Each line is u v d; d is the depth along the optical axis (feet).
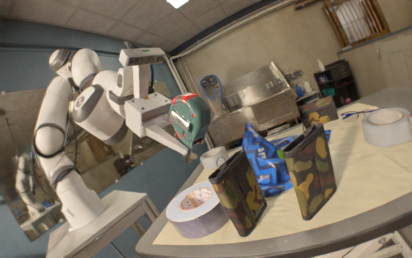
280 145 1.566
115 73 1.225
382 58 4.440
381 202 0.475
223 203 0.740
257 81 10.077
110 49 6.089
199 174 2.032
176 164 7.540
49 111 1.456
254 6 8.785
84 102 1.042
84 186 1.632
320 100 1.528
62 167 1.442
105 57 5.707
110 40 6.228
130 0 4.811
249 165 0.881
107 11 4.732
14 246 1.597
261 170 1.209
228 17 9.516
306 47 8.588
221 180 0.718
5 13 2.144
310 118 1.653
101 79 1.191
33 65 3.017
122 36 6.804
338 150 1.032
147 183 5.567
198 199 1.253
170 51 11.389
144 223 4.701
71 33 4.376
